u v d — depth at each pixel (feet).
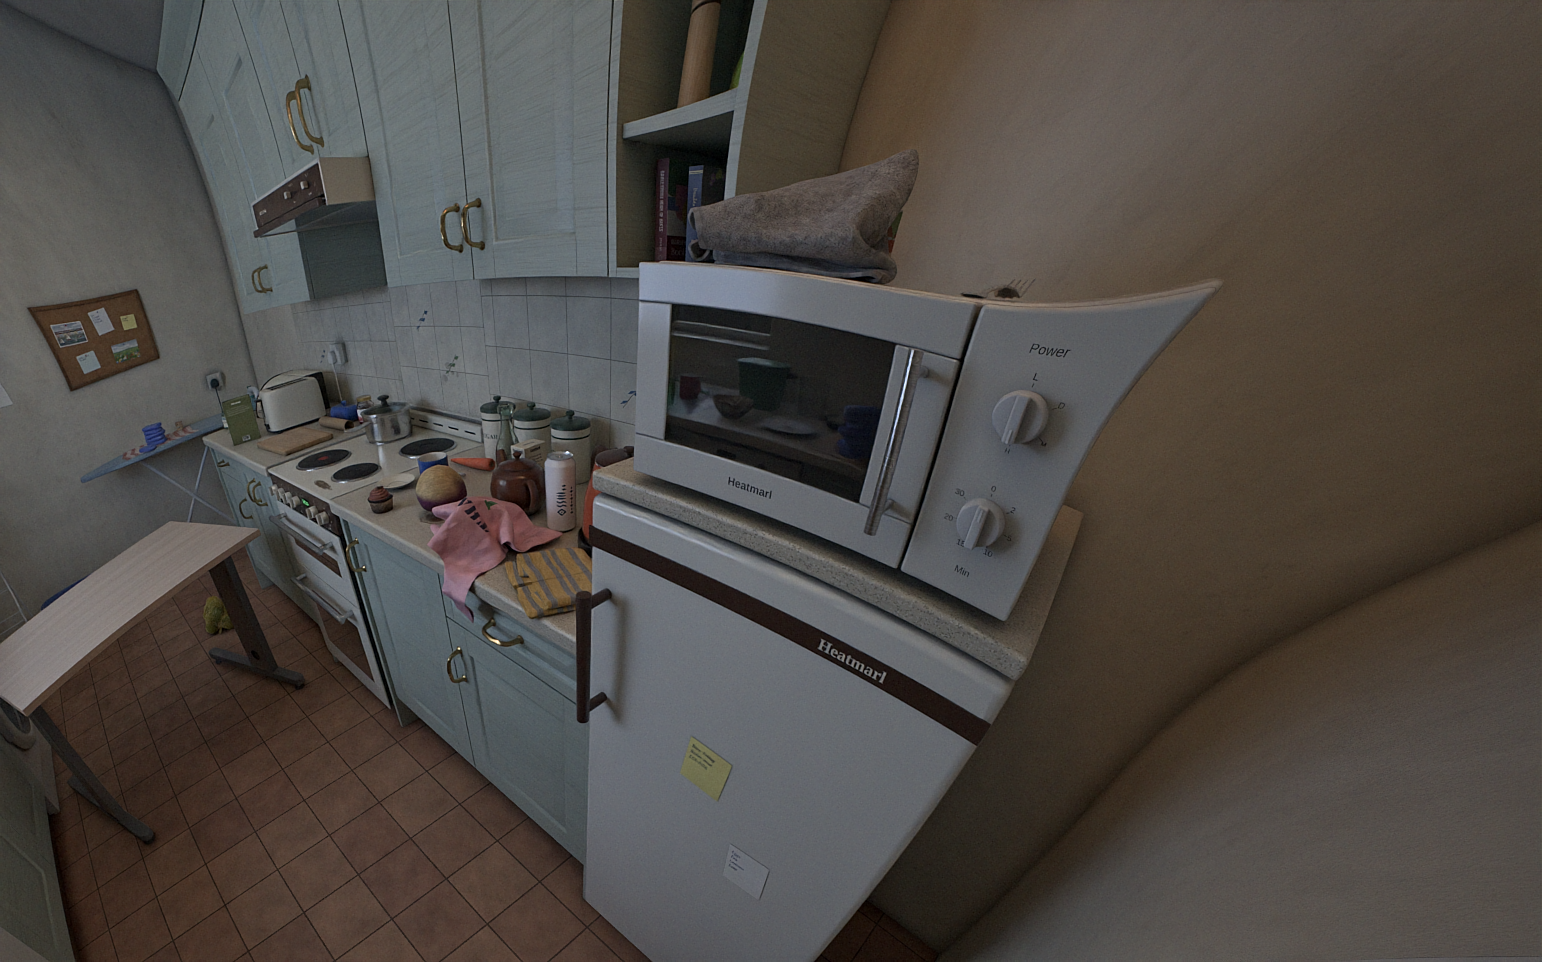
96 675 8.366
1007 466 1.135
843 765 2.066
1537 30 1.391
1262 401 1.669
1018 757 3.174
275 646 8.392
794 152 1.885
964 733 1.588
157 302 7.646
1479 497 1.585
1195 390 1.733
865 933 4.768
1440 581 1.590
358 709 7.239
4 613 8.680
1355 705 1.424
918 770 1.802
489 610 3.862
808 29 1.625
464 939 5.019
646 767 3.145
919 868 4.314
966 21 1.737
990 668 1.459
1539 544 1.502
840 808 2.185
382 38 2.544
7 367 6.739
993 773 3.385
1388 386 1.568
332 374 7.381
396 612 5.194
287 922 5.192
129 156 6.430
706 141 2.054
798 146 1.880
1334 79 1.477
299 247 4.454
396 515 4.361
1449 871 1.023
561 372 4.421
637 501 2.184
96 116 6.151
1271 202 1.550
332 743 6.836
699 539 2.053
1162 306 0.812
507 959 4.870
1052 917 2.468
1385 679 1.428
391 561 4.717
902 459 1.354
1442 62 1.429
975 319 1.018
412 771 6.447
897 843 2.031
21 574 8.589
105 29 5.725
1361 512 1.669
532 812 5.190
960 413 1.153
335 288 4.981
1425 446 1.582
